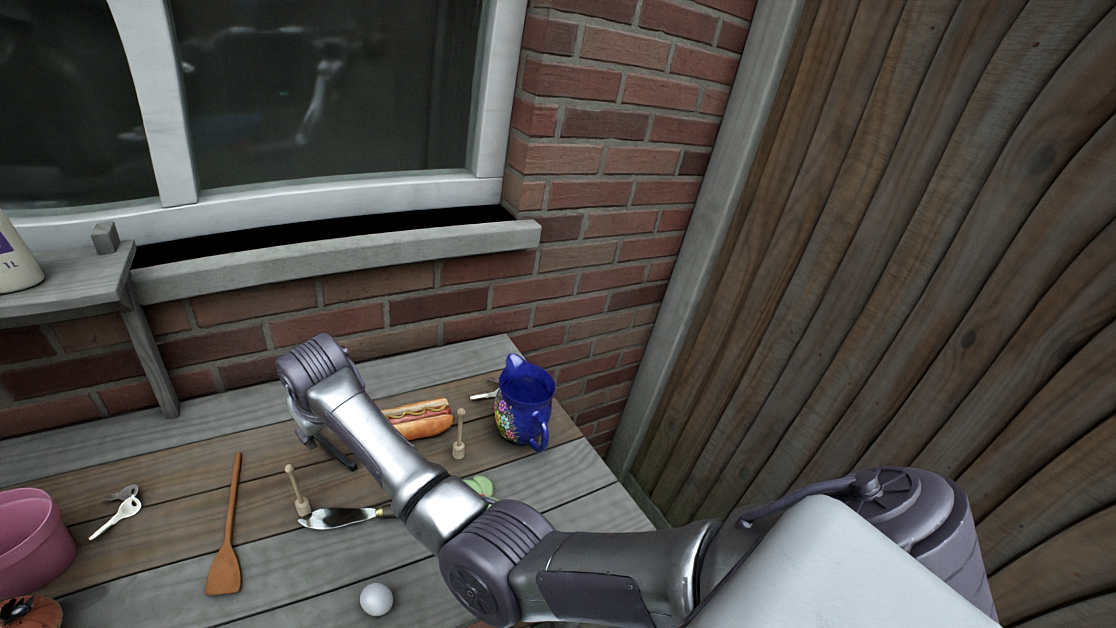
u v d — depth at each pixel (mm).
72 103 1331
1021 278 629
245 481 668
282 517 635
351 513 659
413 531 448
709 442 1342
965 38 616
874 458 919
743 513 291
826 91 856
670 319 1342
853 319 922
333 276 805
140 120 1471
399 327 947
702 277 1220
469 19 1600
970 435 740
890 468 235
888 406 882
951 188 697
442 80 1915
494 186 958
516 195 926
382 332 932
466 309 1011
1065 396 599
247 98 1656
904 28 686
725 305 1209
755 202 1063
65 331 585
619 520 747
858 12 743
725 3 858
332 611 548
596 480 804
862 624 112
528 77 806
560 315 1176
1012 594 694
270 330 796
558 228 1009
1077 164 541
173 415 716
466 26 1631
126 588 491
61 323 577
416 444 796
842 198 883
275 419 773
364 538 641
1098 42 511
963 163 670
